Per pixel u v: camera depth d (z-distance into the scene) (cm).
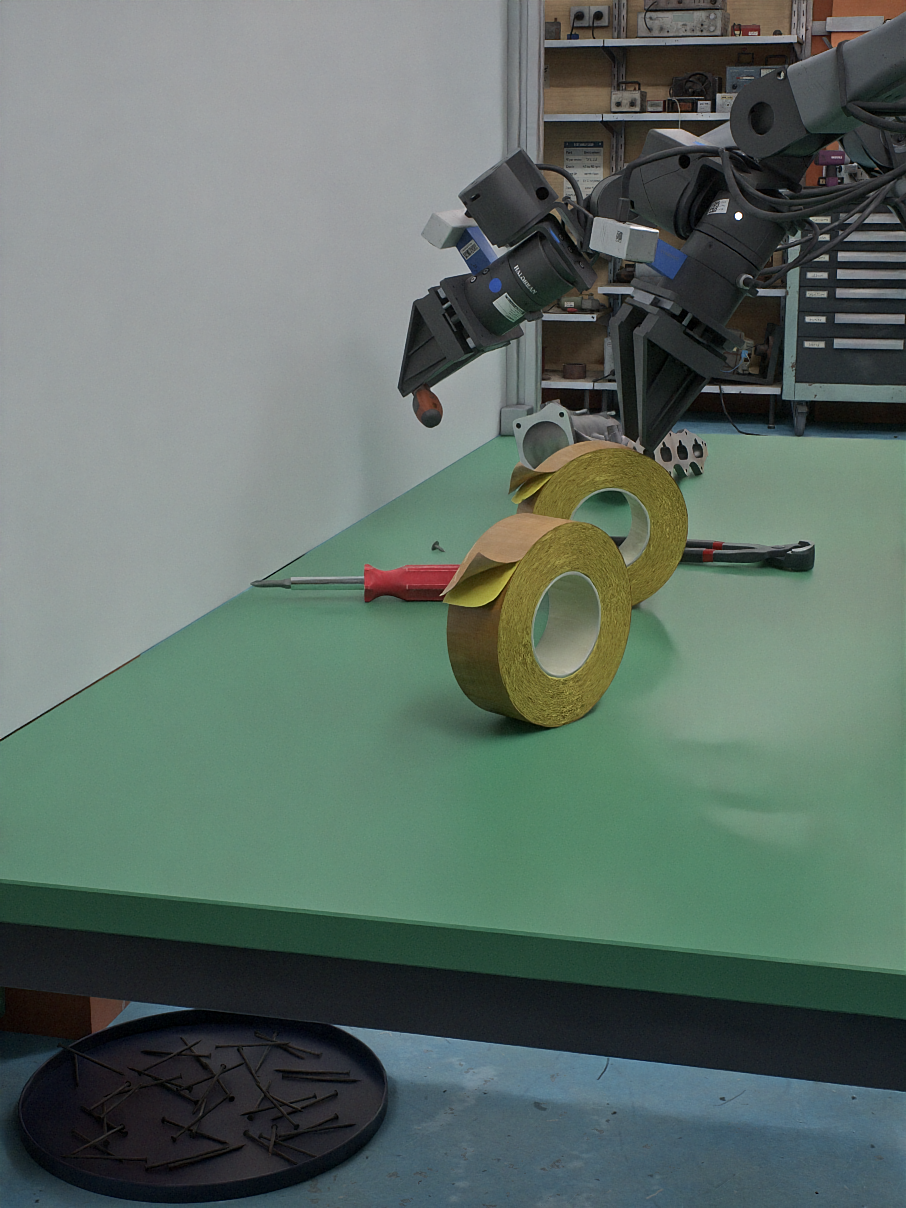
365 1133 222.2
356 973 91.8
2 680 117.0
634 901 91.6
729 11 816.3
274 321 160.7
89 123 124.5
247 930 91.6
